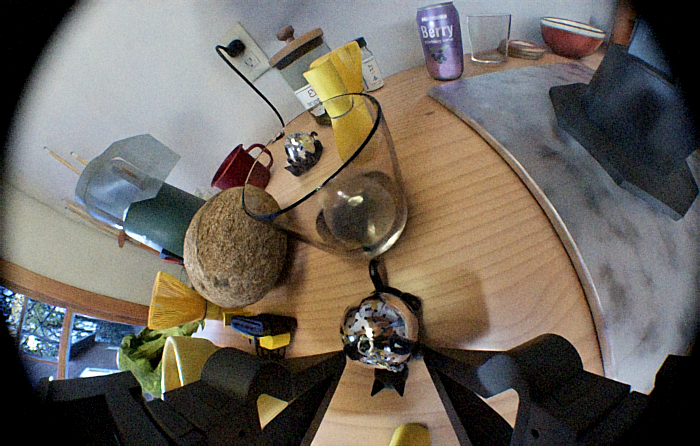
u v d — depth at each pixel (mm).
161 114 196
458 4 122
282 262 138
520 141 96
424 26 123
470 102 138
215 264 84
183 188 400
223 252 89
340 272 139
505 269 84
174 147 279
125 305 404
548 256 70
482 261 94
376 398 83
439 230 117
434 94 170
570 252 59
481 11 122
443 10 92
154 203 173
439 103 172
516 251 84
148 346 97
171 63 126
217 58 166
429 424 61
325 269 146
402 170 153
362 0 136
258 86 247
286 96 285
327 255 151
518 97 110
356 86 153
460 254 103
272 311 153
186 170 352
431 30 123
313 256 158
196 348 68
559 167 73
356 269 134
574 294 51
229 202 109
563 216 64
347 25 177
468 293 91
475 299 87
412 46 216
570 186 65
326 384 59
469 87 148
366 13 158
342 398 91
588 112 52
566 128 71
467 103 139
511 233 90
